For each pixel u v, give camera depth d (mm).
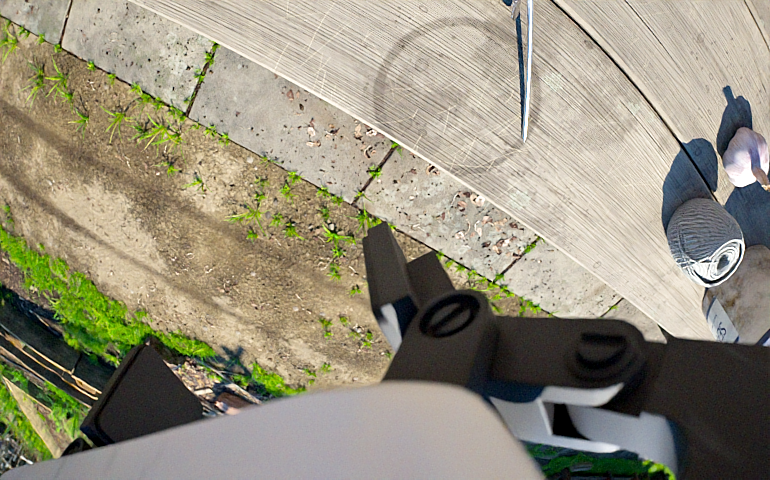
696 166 278
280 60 235
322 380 1783
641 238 317
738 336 289
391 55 234
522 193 293
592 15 209
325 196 1189
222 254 1331
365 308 1484
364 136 1077
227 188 1180
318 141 1082
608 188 288
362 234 1280
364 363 1695
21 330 1605
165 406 92
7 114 949
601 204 297
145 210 1223
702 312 381
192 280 1414
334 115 1040
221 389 1891
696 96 233
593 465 2753
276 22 219
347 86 246
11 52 802
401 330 61
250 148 1094
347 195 1188
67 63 877
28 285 1456
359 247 1308
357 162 1124
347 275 1382
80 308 1568
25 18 742
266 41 227
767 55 197
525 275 1377
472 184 289
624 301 1476
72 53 864
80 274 1426
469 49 230
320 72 241
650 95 239
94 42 854
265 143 1086
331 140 1084
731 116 238
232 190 1184
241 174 1147
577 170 279
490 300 1441
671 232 293
